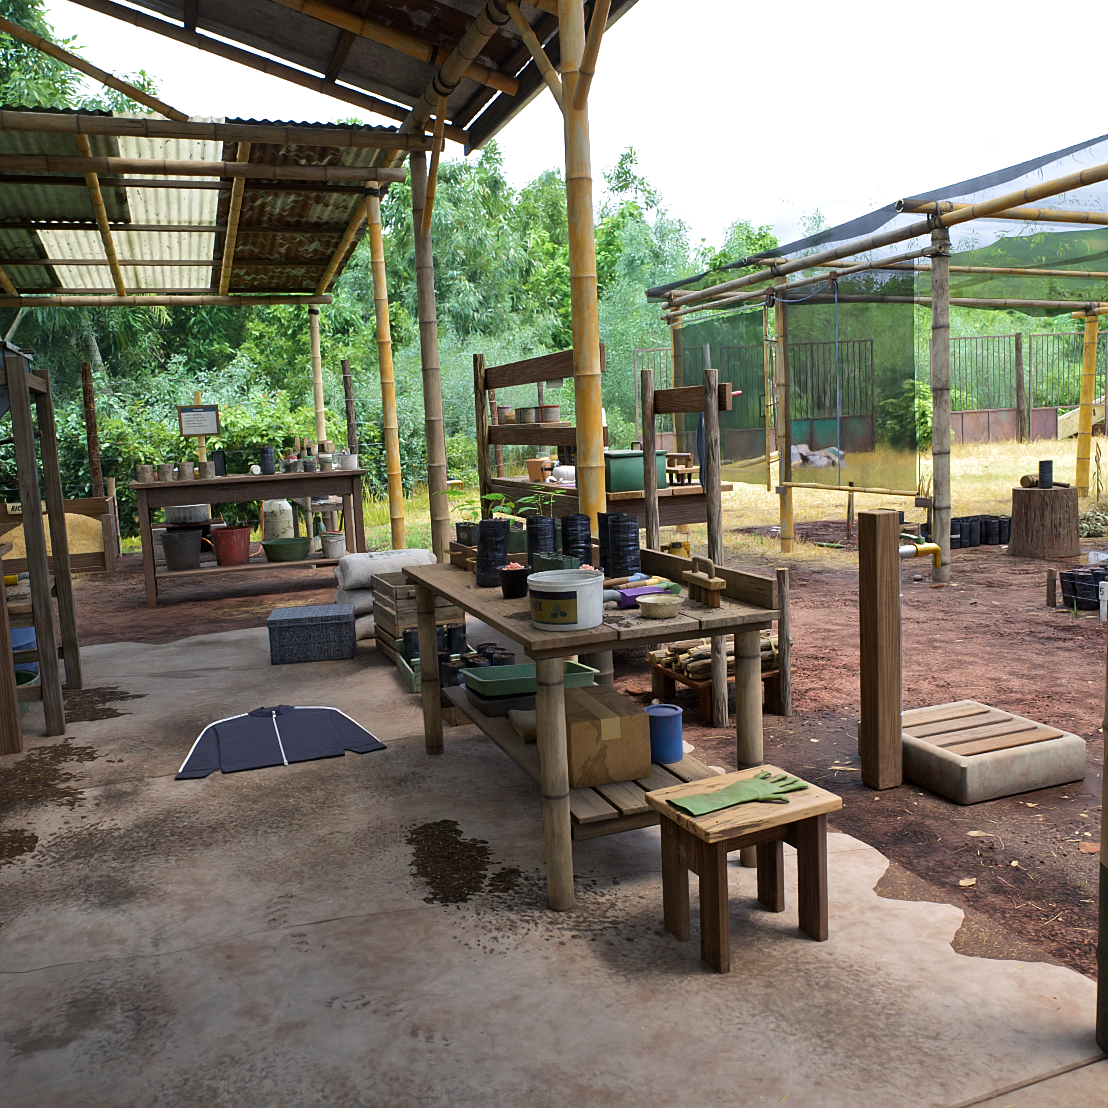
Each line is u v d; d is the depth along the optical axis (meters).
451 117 5.978
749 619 2.270
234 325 36.369
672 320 8.974
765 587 2.317
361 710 3.892
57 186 6.806
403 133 5.457
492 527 2.774
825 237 6.379
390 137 5.409
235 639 5.364
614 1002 1.870
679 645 3.614
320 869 2.499
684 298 8.747
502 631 2.288
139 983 2.015
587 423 3.587
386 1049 1.762
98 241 8.071
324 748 3.424
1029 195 5.152
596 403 3.586
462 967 2.016
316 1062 1.735
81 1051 1.800
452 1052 1.744
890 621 2.787
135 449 10.877
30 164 5.830
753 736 2.351
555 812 2.195
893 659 2.803
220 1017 1.884
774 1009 1.823
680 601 2.262
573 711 2.464
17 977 2.061
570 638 2.131
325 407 12.862
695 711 3.670
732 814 1.957
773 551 7.673
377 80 5.670
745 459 7.929
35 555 3.673
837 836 2.542
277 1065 1.732
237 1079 1.700
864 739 2.869
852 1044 1.713
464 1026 1.818
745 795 2.017
